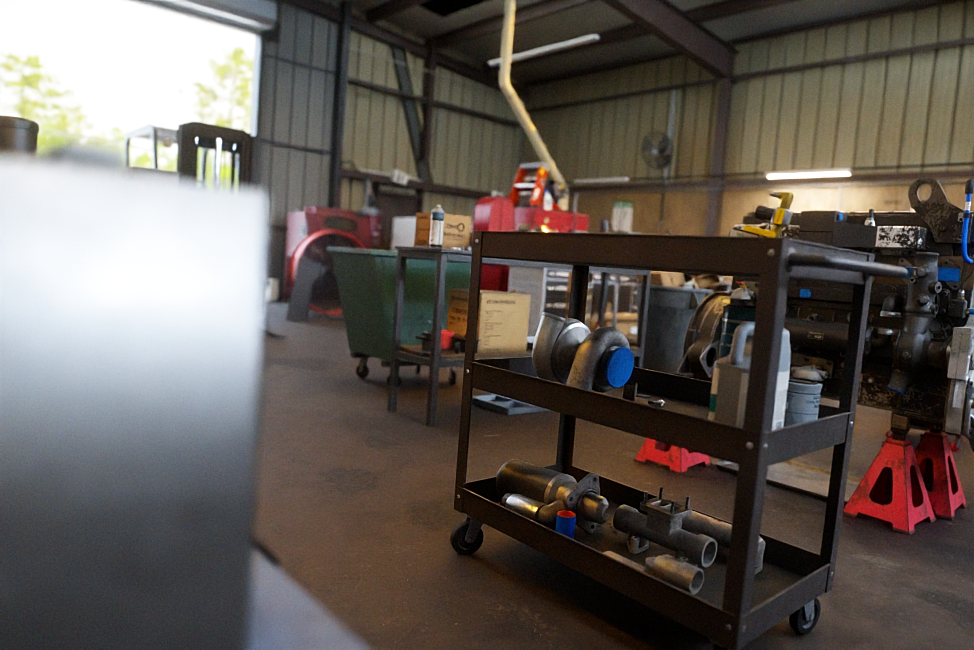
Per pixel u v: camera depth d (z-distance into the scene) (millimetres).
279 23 10864
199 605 473
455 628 1596
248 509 489
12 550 393
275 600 635
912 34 9219
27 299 385
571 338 1967
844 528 2459
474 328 1944
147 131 7460
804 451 1451
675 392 1992
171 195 430
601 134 13365
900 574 2083
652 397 1993
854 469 3290
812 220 2739
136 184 416
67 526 412
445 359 3538
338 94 11804
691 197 11601
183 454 454
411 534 2125
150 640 453
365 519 2217
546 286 6416
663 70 12245
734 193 11003
